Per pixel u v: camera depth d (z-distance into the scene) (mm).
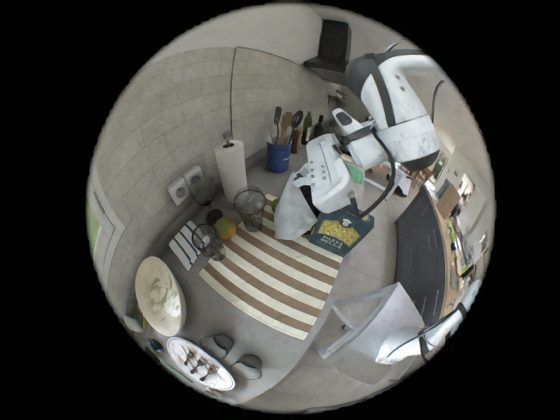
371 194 2178
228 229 385
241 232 445
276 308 298
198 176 394
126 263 115
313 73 671
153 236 273
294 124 529
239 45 145
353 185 195
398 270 1113
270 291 330
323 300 322
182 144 288
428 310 285
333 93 1352
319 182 227
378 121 119
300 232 383
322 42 354
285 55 351
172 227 352
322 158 252
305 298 325
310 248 436
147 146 160
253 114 508
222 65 193
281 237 443
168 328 105
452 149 1433
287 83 546
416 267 805
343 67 414
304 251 427
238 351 176
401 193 2244
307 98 853
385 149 137
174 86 116
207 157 421
